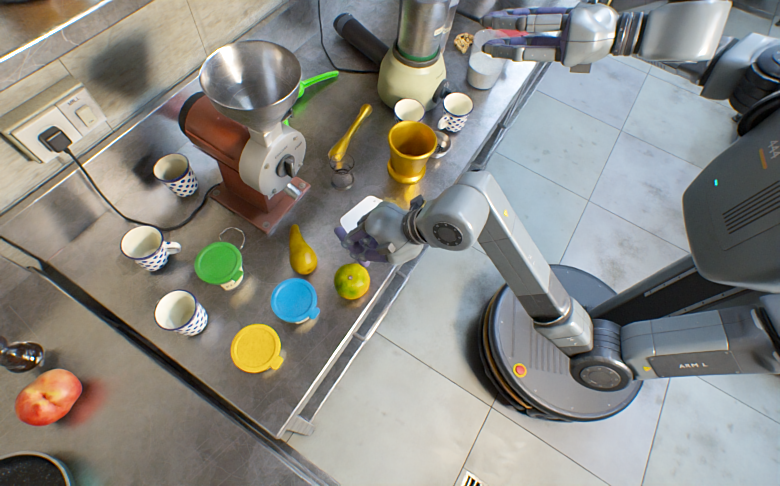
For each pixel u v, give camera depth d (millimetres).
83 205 933
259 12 1128
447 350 1737
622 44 598
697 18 541
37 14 479
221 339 873
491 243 692
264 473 763
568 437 1607
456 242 609
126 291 907
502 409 1640
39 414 722
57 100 761
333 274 960
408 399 1635
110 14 513
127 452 765
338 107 1206
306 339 885
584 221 2090
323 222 1022
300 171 1090
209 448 776
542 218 2081
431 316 1803
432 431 1586
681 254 2036
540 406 1415
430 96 1155
